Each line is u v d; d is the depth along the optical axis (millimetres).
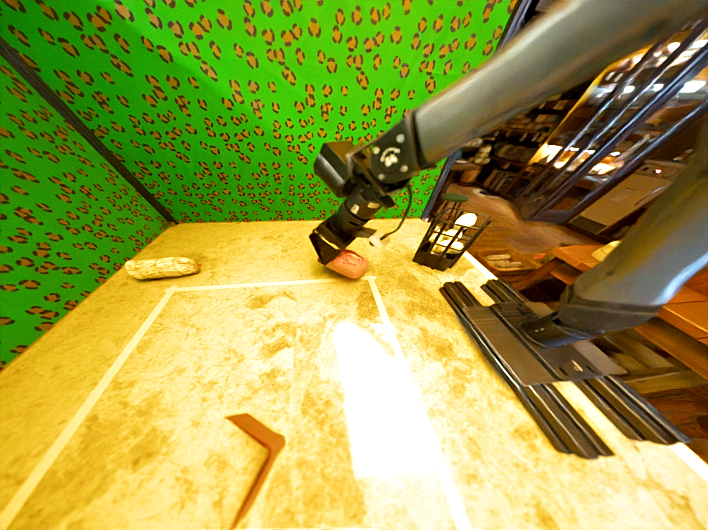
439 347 347
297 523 194
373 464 229
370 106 450
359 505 205
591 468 232
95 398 270
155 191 568
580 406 283
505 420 266
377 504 206
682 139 1756
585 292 208
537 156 2880
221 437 243
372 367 316
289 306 407
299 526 193
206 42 348
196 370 303
